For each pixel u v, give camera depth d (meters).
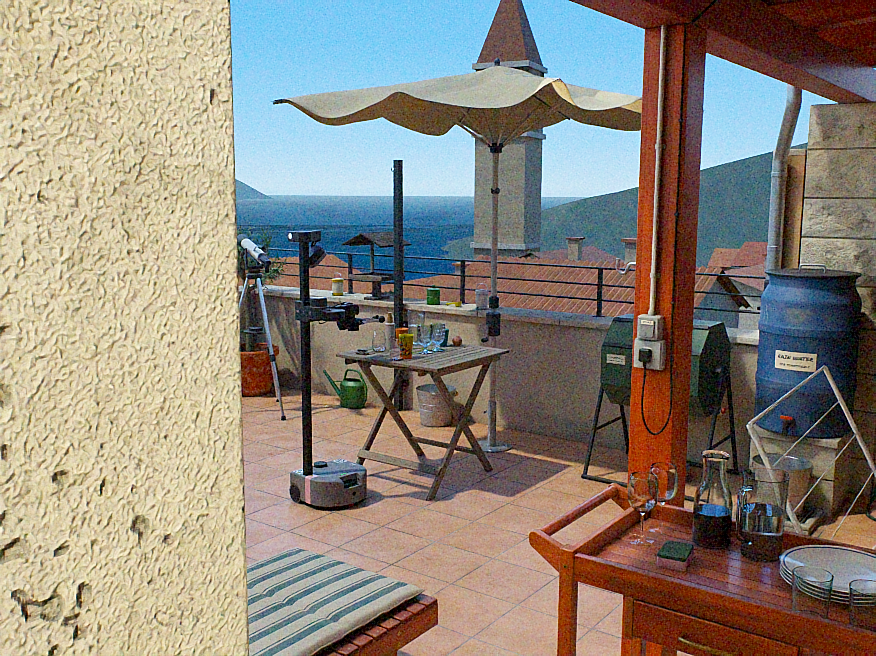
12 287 0.133
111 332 0.147
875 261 4.599
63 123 0.137
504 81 4.650
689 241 2.653
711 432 4.675
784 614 1.705
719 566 2.007
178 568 0.163
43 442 0.139
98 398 0.146
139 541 0.155
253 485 4.864
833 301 4.292
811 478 4.462
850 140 4.603
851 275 4.314
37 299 0.136
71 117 0.138
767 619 1.726
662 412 2.691
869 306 4.630
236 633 0.176
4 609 0.136
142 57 0.147
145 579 0.157
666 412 2.683
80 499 0.145
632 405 2.747
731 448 5.179
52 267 0.138
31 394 0.137
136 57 0.146
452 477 5.022
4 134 0.130
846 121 4.595
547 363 5.846
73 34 0.137
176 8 0.151
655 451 2.720
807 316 4.320
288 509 4.498
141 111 0.148
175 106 0.153
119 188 0.146
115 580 0.152
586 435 5.737
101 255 0.144
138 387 0.152
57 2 0.134
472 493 4.755
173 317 0.157
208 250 0.162
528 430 5.995
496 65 5.270
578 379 5.723
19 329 0.134
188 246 0.158
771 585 1.915
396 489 4.812
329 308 4.460
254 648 2.373
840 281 4.315
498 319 5.501
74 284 0.141
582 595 3.550
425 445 5.659
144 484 0.155
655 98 2.588
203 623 0.169
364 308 6.739
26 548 0.138
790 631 1.702
